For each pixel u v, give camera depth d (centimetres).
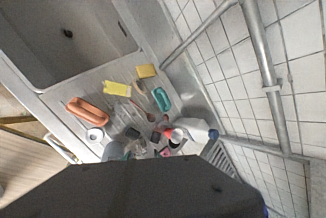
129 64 47.1
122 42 59.3
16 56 32.3
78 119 36.6
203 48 34.2
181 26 35.2
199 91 45.4
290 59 21.3
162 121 55.1
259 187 59.2
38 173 35.7
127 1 44.4
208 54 34.2
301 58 20.0
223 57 31.3
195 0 27.5
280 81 23.2
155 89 48.8
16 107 77.5
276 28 20.2
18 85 28.8
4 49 28.7
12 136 32.8
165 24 37.2
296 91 23.5
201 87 43.2
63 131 34.0
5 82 27.4
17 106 77.8
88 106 34.9
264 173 48.7
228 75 33.5
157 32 42.6
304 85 21.9
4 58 27.4
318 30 16.7
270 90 24.1
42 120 31.4
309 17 16.6
